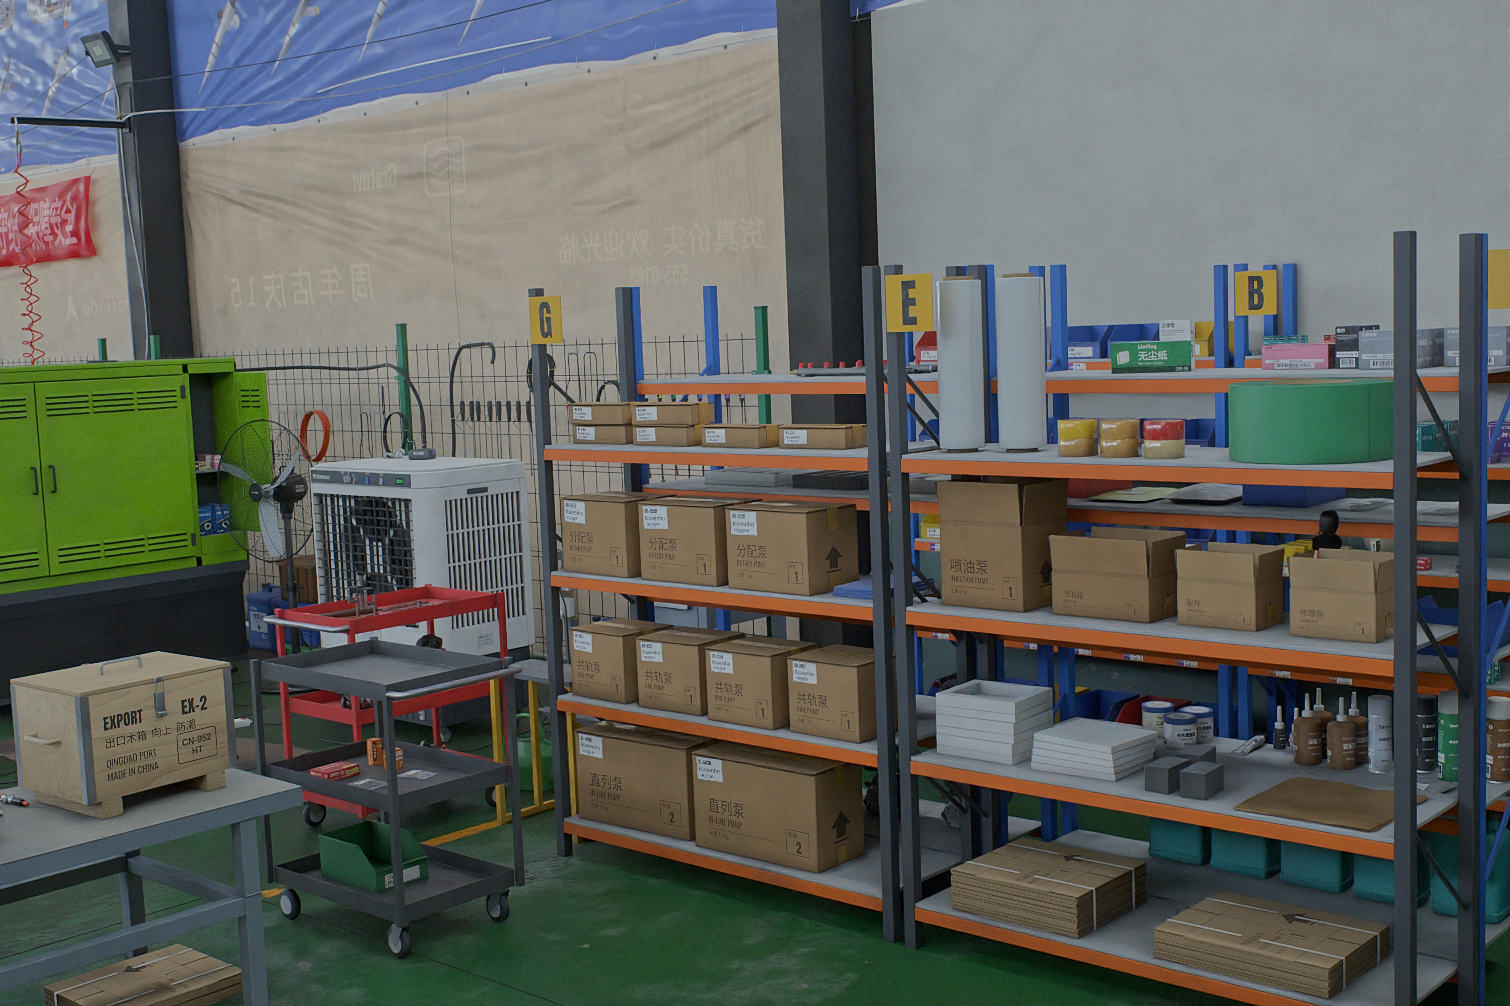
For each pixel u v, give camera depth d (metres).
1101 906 4.802
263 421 9.479
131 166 11.739
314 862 5.667
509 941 5.280
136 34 11.757
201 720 4.832
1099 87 7.161
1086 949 4.679
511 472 8.043
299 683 5.346
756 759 5.538
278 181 11.223
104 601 9.161
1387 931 4.510
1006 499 4.792
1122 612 4.612
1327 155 6.546
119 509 9.145
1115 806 4.571
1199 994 4.664
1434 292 6.331
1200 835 5.283
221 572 9.633
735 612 7.781
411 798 5.117
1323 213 6.579
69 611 9.032
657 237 8.975
